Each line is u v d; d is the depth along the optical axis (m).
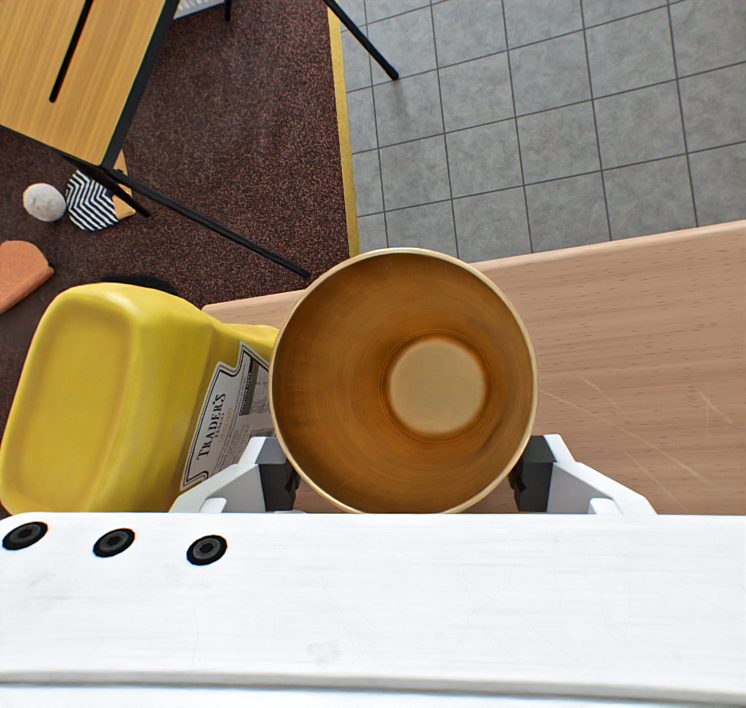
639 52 1.067
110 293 0.125
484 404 0.227
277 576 0.092
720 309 0.216
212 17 1.352
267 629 0.082
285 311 0.268
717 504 0.212
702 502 0.213
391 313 0.203
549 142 1.103
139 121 1.395
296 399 0.159
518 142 1.121
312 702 0.074
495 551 0.096
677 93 1.043
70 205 1.426
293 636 0.081
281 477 0.144
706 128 1.026
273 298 0.272
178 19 1.381
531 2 1.133
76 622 0.085
